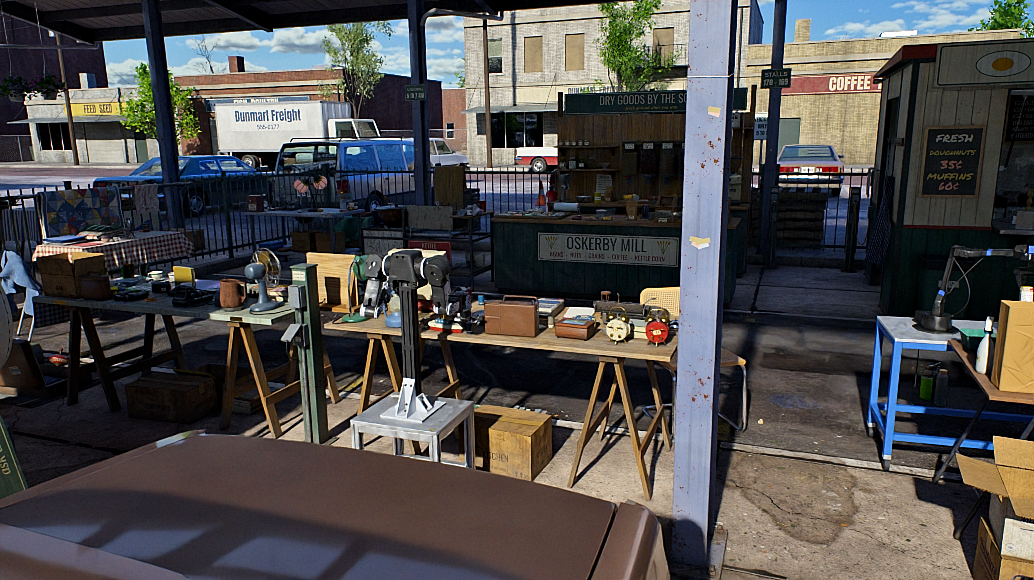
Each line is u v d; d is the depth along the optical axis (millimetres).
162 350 6129
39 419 4662
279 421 4561
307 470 1974
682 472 2885
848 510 3405
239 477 1930
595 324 3837
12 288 6416
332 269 4250
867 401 4759
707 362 2759
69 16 15777
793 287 8241
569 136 9548
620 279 7547
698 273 2704
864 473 3768
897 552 3066
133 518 1698
